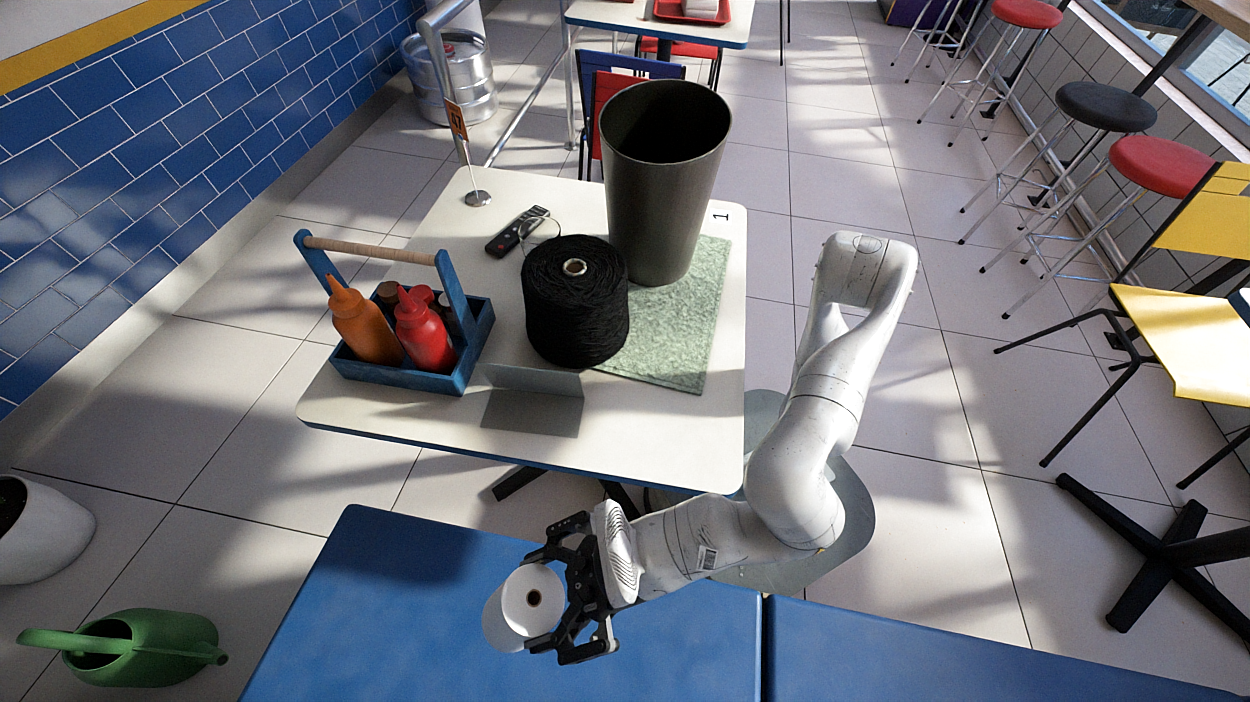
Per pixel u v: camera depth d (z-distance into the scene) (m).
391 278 0.880
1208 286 1.594
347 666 0.753
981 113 3.032
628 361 0.789
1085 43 2.574
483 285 0.882
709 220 1.038
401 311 0.632
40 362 1.363
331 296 0.643
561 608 0.504
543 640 0.470
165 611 1.053
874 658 0.800
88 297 1.447
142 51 1.471
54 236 1.344
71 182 1.359
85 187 1.393
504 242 0.933
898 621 0.840
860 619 0.835
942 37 3.263
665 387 0.767
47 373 1.383
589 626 0.805
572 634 0.477
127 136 1.472
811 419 0.425
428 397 0.731
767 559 0.416
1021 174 1.919
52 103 1.290
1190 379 1.211
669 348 0.811
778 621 0.825
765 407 1.263
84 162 1.380
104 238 1.461
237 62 1.769
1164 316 1.349
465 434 0.697
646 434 0.713
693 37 1.680
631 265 0.852
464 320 0.699
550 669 0.765
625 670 0.770
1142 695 0.789
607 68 1.429
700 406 0.749
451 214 1.001
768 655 0.800
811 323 0.639
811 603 0.849
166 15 1.515
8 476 1.128
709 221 1.036
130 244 1.532
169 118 1.578
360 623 0.789
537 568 0.519
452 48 2.442
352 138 2.427
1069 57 2.672
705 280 0.917
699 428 0.725
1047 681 0.793
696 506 0.432
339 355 0.716
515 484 1.358
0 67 1.183
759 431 1.218
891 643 0.815
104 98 1.399
